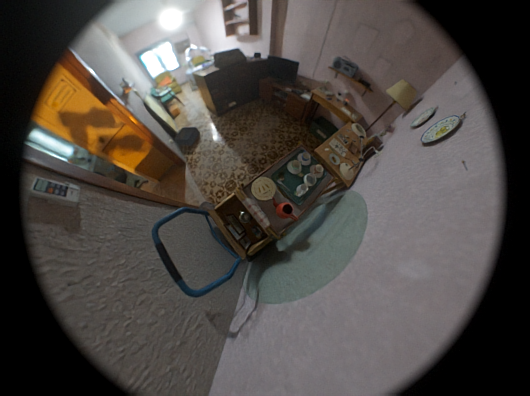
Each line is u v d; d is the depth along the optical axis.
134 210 0.288
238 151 1.608
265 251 1.107
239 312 0.341
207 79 1.071
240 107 1.956
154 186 1.428
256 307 0.328
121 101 0.336
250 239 0.800
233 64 1.062
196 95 2.250
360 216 0.378
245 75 1.369
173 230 0.476
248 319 0.271
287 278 0.417
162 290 0.195
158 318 0.113
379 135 0.668
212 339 0.163
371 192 0.420
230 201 0.779
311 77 1.166
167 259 0.224
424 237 0.084
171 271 0.210
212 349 0.129
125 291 0.094
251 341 0.161
